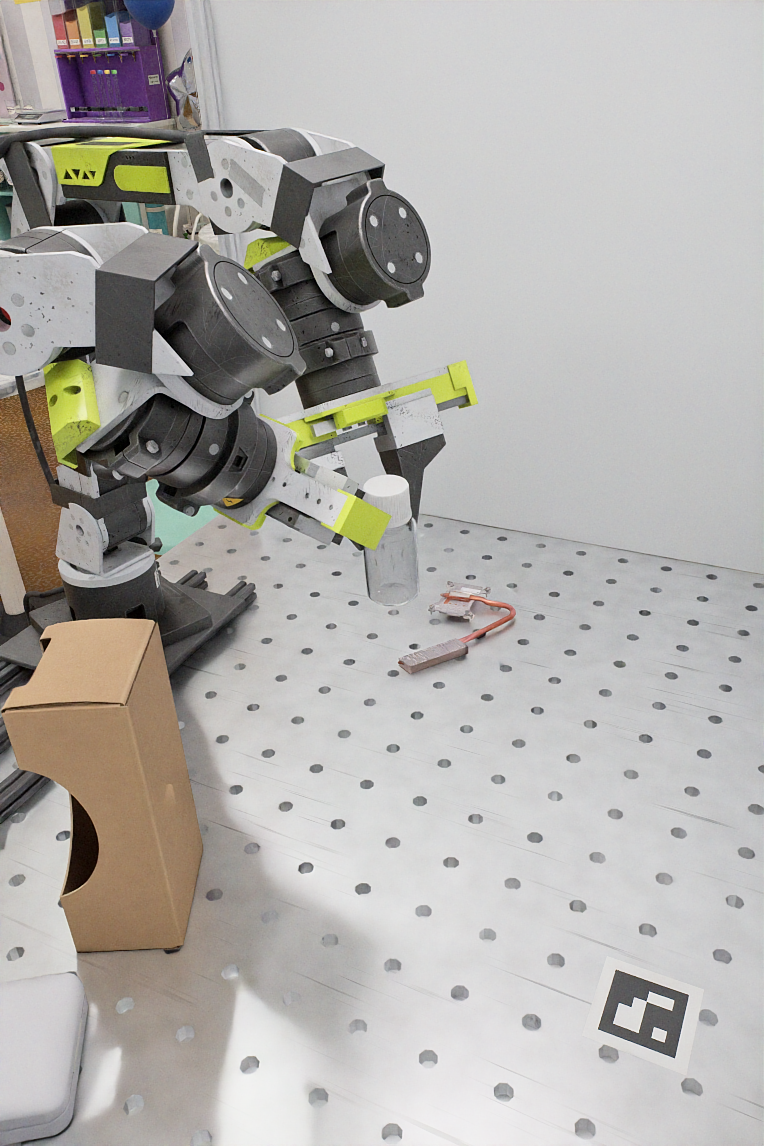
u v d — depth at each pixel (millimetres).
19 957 706
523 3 926
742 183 913
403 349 1160
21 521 3046
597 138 952
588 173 971
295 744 876
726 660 953
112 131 635
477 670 959
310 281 621
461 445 1187
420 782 824
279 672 974
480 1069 601
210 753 871
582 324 1046
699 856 739
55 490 908
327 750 866
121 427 466
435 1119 576
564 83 942
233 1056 617
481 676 950
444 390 678
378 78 1021
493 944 679
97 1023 643
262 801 814
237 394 468
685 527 1104
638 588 1077
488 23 948
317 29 1027
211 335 437
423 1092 590
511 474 1174
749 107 882
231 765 856
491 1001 641
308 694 939
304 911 712
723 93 886
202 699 941
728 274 956
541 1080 593
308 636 1028
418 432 661
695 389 1024
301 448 648
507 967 662
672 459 1072
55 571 2753
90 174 684
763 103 876
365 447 1254
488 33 952
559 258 1024
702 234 950
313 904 717
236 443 508
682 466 1071
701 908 697
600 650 978
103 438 473
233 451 507
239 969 673
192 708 930
